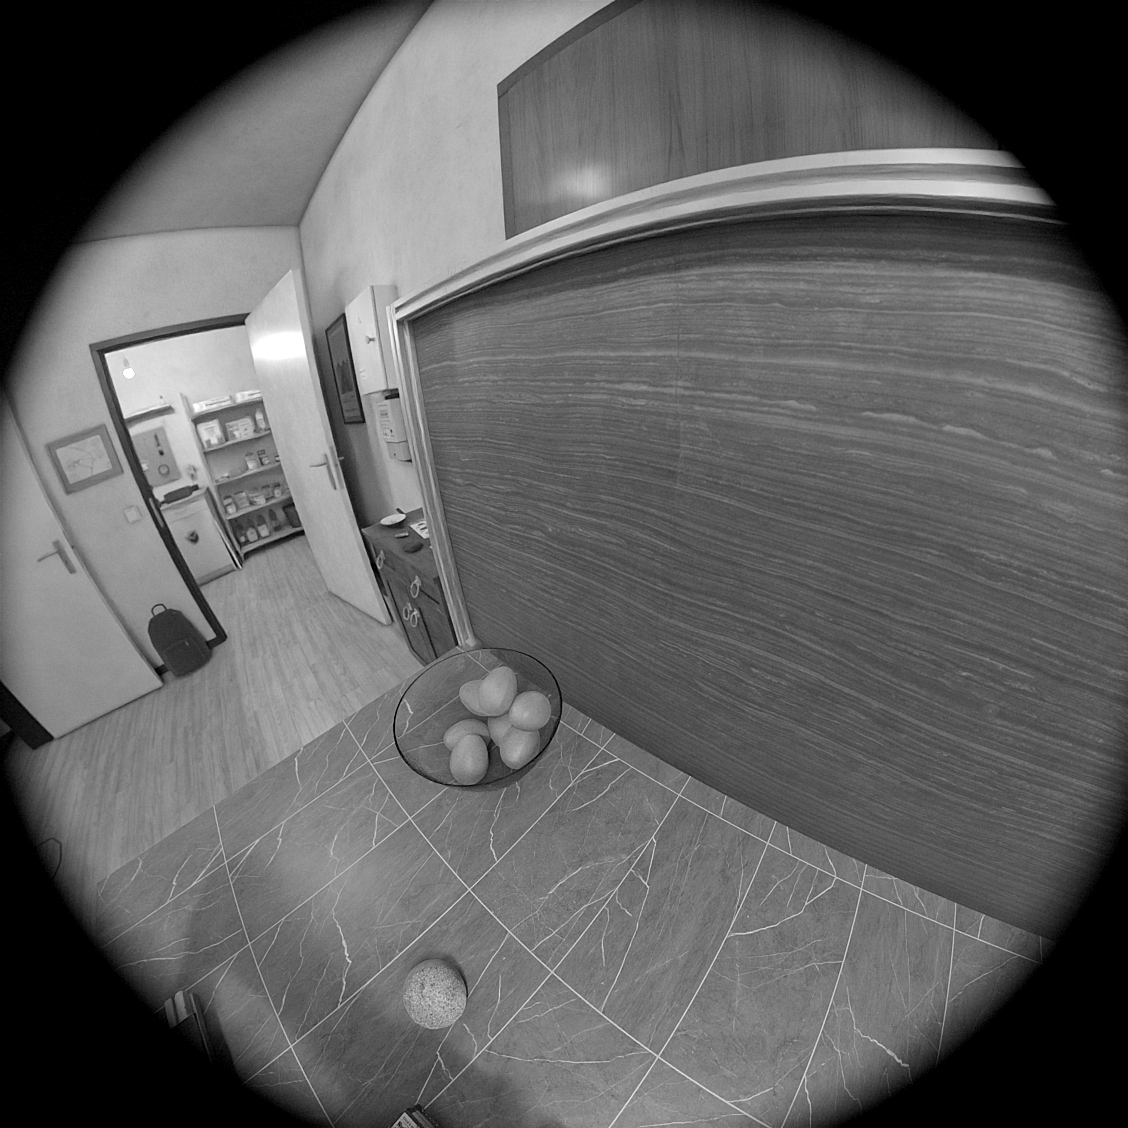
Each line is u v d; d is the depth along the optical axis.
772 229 0.179
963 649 0.206
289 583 2.645
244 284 1.398
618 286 0.270
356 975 0.264
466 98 0.531
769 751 0.384
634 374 0.303
